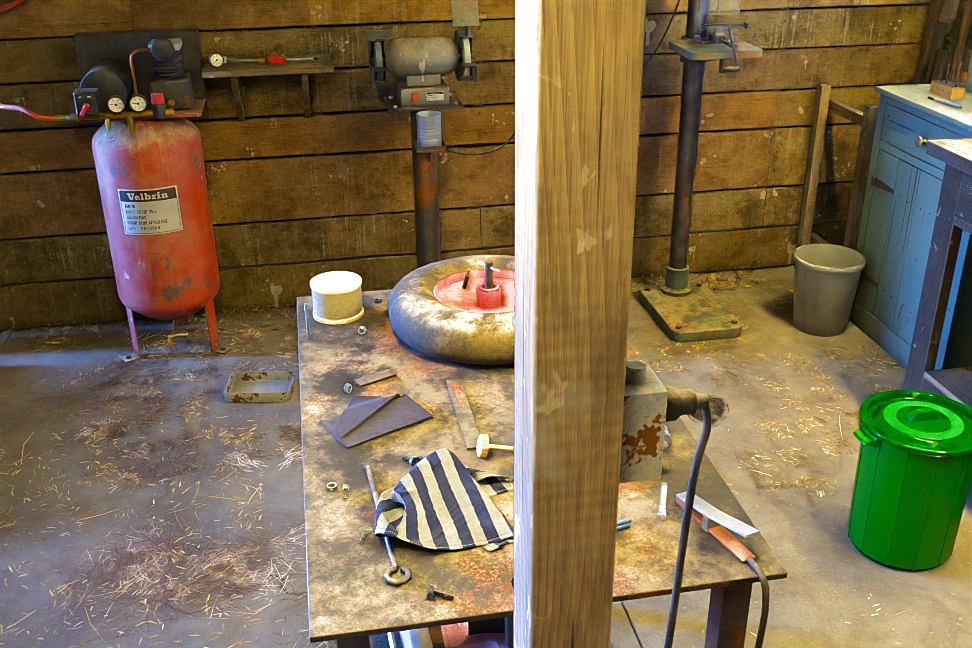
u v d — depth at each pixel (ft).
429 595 4.032
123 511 9.287
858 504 8.534
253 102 12.135
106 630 7.875
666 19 12.626
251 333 12.646
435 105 11.407
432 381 5.700
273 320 12.984
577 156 2.787
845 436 10.350
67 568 8.556
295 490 9.572
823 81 13.370
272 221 13.541
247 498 9.453
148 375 11.653
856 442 10.245
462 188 13.075
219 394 11.252
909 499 8.095
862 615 7.958
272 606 8.116
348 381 5.708
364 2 11.872
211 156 12.301
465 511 4.533
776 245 14.299
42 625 7.929
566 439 3.181
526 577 3.481
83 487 9.639
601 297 2.989
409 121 12.572
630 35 2.670
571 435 3.178
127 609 8.092
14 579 8.430
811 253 12.673
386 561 4.277
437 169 11.929
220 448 10.246
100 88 10.703
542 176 2.793
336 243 13.082
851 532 8.711
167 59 10.683
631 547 4.347
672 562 4.254
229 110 12.123
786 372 11.605
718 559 4.269
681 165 12.535
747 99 13.270
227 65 11.403
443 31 12.184
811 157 13.652
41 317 12.774
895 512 8.195
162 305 11.549
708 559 4.270
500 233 13.439
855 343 12.255
